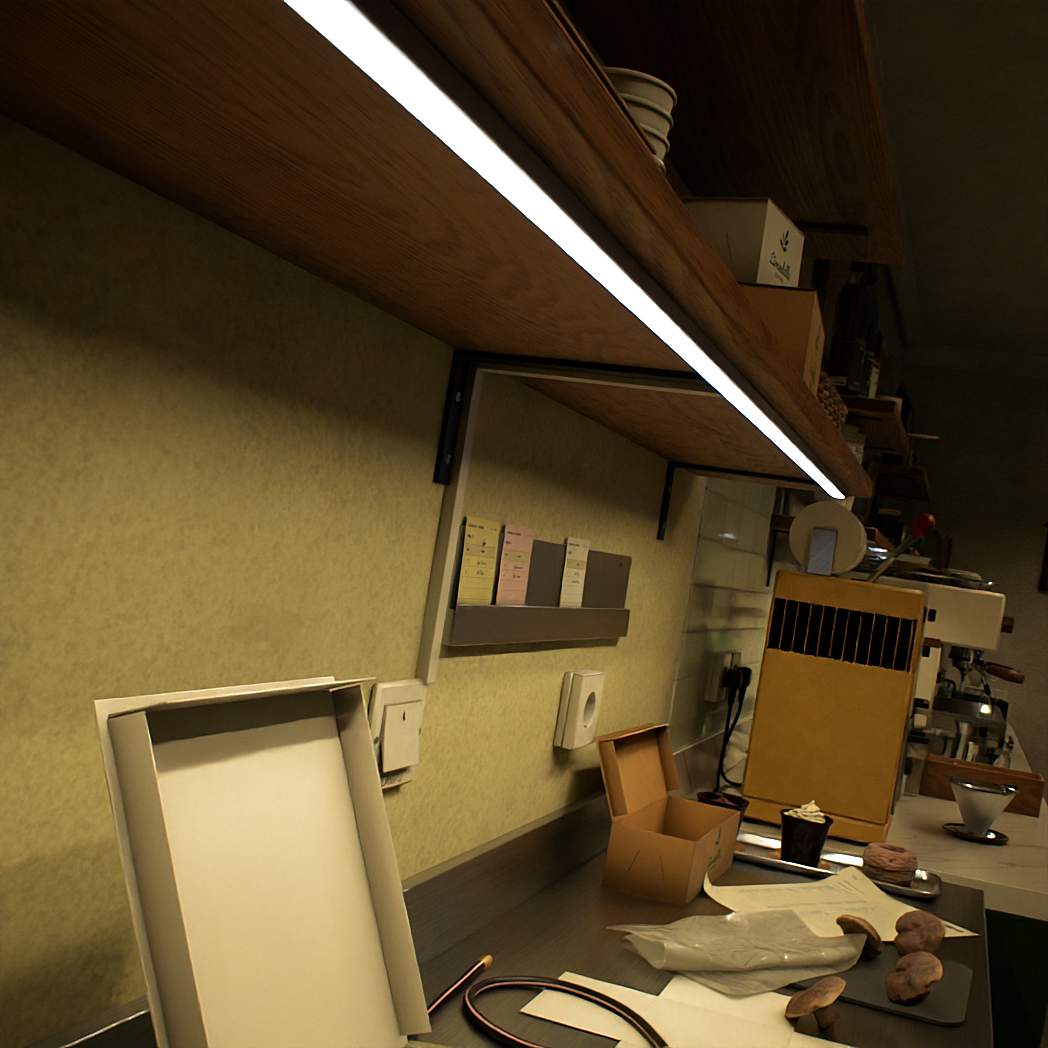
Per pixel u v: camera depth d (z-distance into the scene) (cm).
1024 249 363.2
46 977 59.7
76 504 57.4
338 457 80.4
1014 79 248.5
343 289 77.0
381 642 90.3
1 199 50.1
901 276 408.9
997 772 235.3
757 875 152.9
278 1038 51.7
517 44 35.4
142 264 59.3
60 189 53.2
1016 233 349.5
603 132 43.6
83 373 56.5
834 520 190.5
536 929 117.1
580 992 99.9
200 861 49.7
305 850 57.8
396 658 93.1
